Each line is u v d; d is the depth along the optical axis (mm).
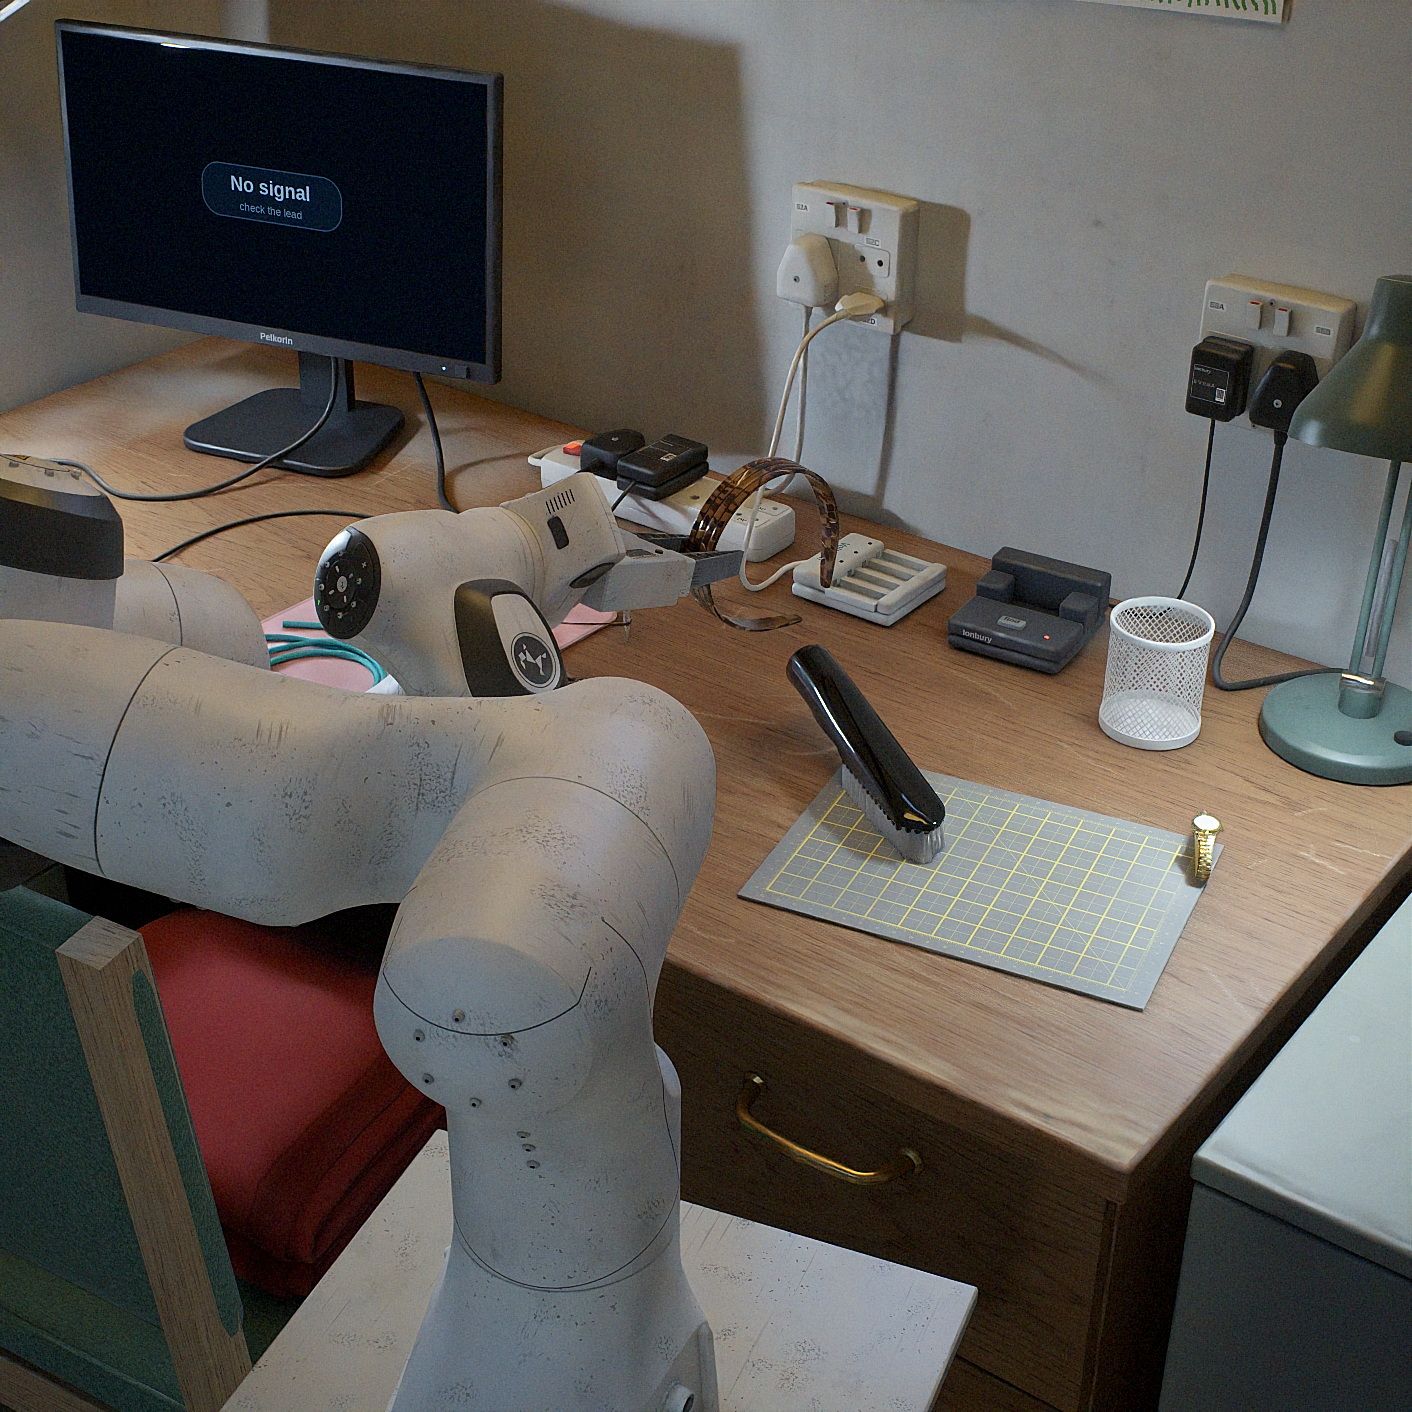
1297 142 1764
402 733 984
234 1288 1439
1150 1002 1509
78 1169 1386
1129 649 1940
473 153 2072
